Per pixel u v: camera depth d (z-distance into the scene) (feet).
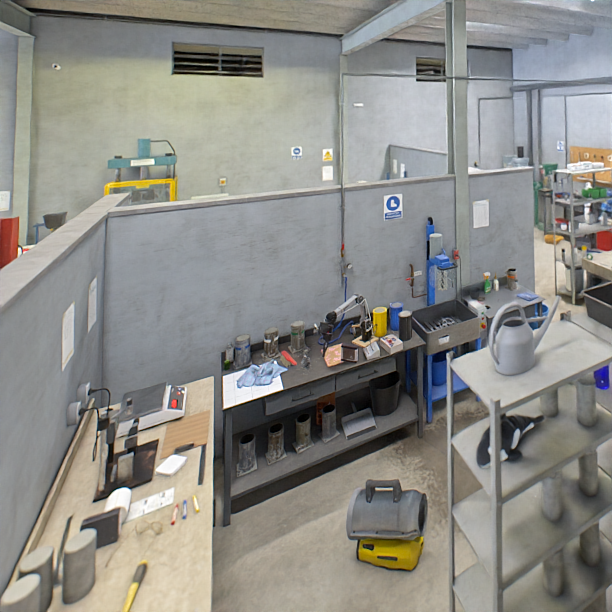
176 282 11.045
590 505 6.785
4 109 21.613
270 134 27.942
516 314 14.330
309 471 10.870
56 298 7.172
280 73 28.426
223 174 26.457
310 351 11.705
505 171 16.619
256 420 11.848
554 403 7.235
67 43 22.965
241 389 10.118
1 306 5.231
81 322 8.547
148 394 9.129
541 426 7.014
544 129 34.793
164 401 9.026
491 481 5.756
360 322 12.177
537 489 7.089
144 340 10.655
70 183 22.776
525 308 14.538
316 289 12.821
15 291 5.648
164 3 21.353
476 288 15.273
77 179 22.928
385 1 22.233
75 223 9.281
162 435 8.445
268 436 11.304
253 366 10.757
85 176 23.102
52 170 22.434
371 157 31.407
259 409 11.898
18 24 20.962
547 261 25.824
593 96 30.287
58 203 22.498
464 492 10.183
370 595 8.046
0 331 5.306
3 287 5.790
